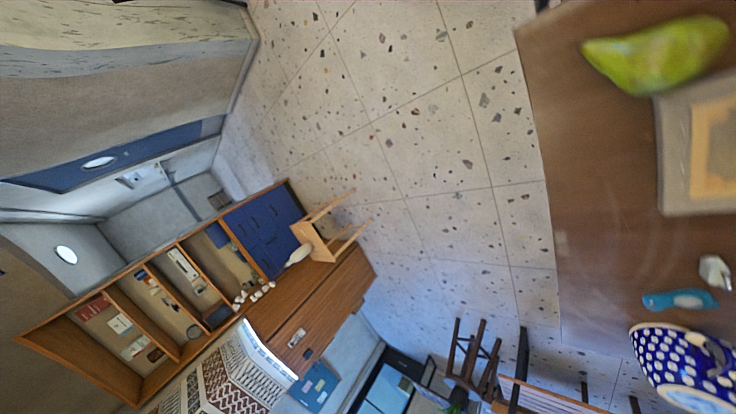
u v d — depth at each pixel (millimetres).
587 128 224
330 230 2446
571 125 232
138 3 899
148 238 3908
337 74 1224
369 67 1081
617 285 287
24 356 1061
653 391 1027
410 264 1841
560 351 1322
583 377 1313
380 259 2110
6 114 811
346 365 3106
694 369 219
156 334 1478
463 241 1341
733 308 212
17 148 991
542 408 1115
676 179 181
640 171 210
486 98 846
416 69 950
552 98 230
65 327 1125
